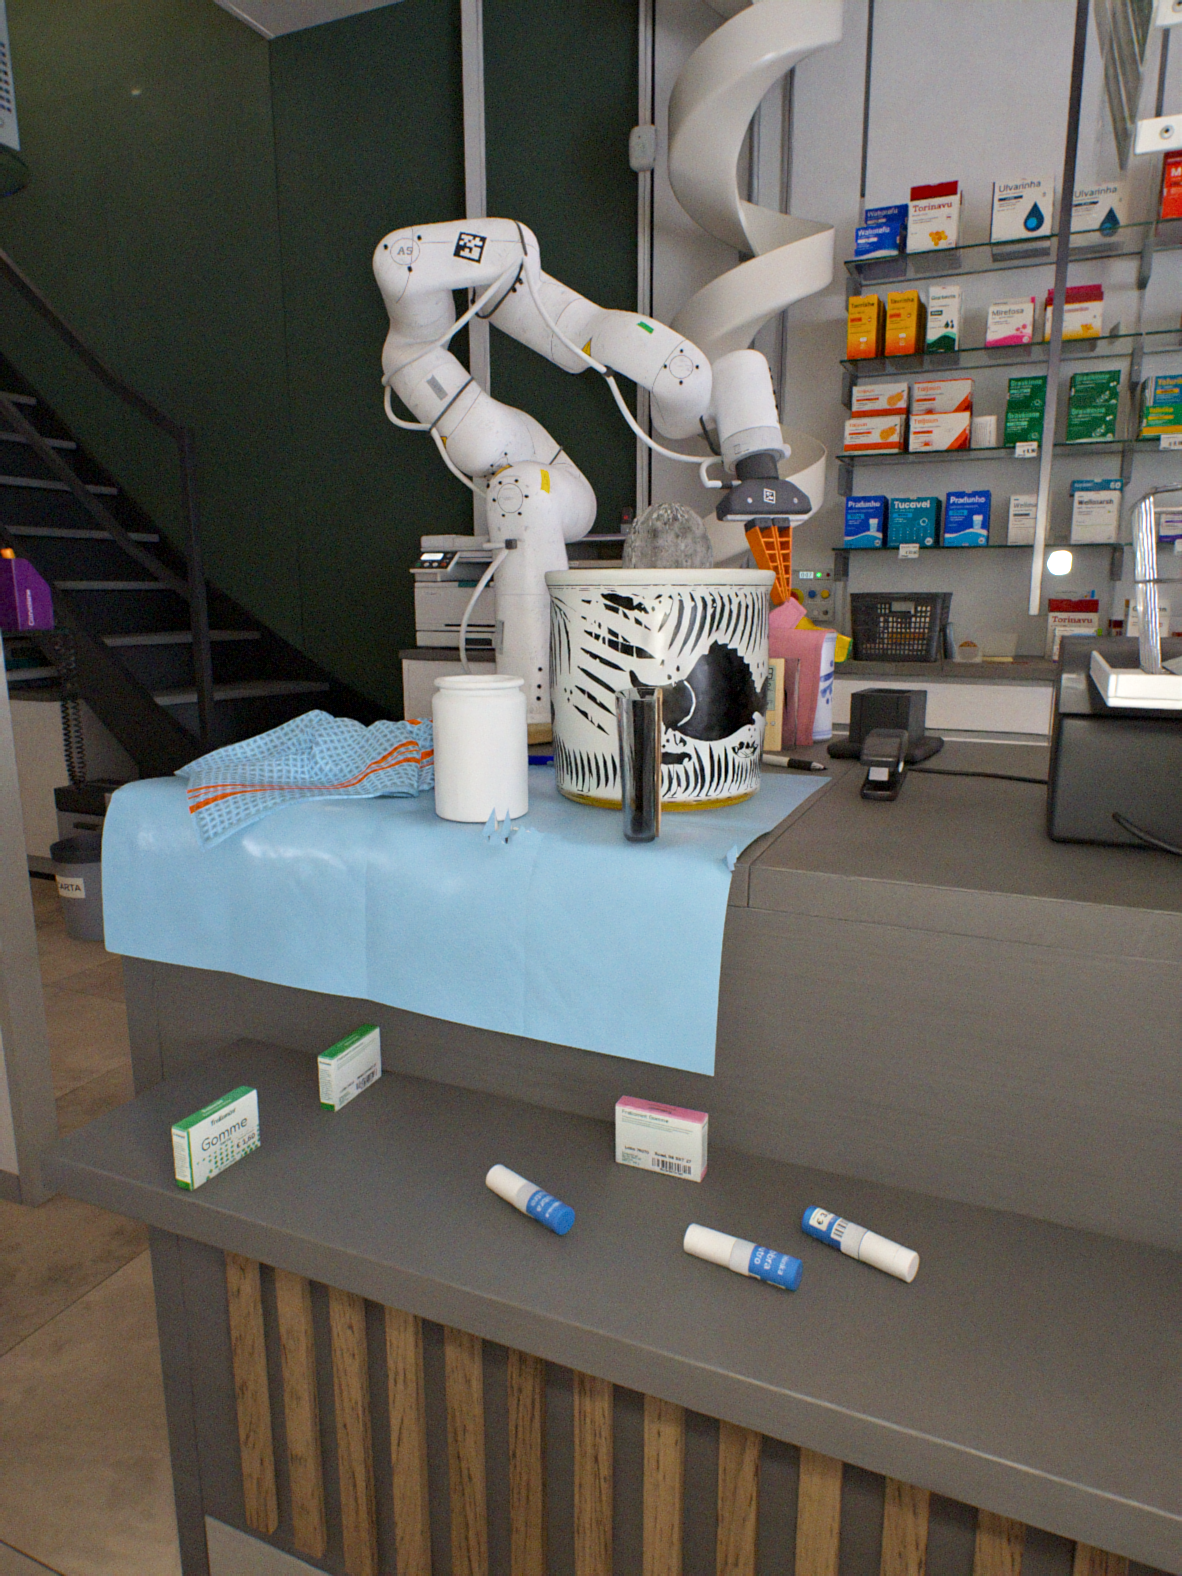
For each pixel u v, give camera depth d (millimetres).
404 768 885
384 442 3564
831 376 2815
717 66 2324
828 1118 674
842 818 797
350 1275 601
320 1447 938
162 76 3671
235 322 3732
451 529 3517
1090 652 690
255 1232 629
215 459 3883
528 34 3020
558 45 2989
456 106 3235
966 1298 557
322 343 3596
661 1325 537
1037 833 747
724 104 2377
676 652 780
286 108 3487
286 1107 764
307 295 3586
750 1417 504
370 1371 895
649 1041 684
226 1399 984
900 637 2480
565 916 702
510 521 1182
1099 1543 442
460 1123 741
